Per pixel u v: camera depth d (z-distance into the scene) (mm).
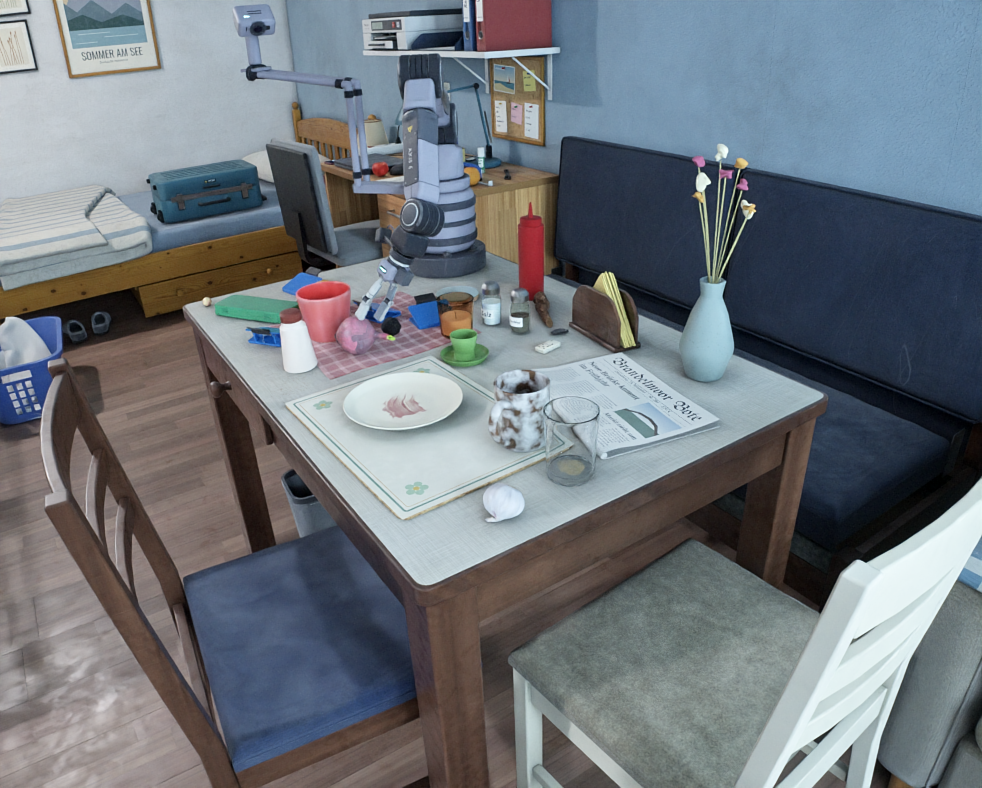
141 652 817
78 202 3815
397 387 1234
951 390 1619
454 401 1171
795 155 1939
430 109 1273
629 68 2343
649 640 1097
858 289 1761
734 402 1170
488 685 1602
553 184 2782
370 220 3475
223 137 4682
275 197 4067
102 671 1655
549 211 2820
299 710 1006
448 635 887
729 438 1075
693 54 2115
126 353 3316
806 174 1929
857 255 1741
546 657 1077
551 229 2858
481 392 1225
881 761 1220
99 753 1456
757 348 2200
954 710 1073
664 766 907
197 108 4523
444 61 3236
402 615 1163
